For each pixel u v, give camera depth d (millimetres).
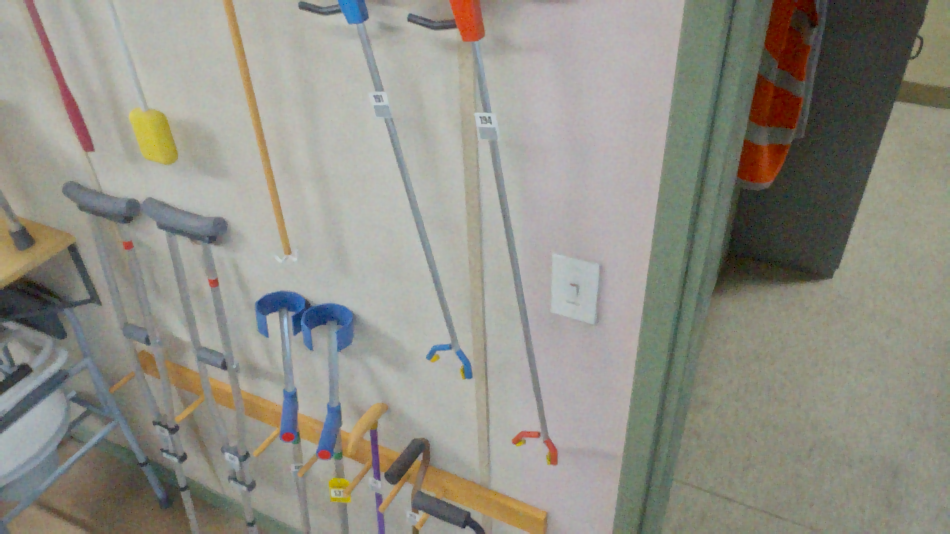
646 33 847
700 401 2563
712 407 2540
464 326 1283
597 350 1170
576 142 971
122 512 2286
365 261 1304
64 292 1926
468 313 1259
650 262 1010
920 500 2226
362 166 1174
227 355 1592
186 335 1759
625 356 1150
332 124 1151
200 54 1195
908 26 2426
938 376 2618
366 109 1102
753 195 3012
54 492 2353
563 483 1413
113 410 2018
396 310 1343
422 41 990
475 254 1166
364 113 1109
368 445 1638
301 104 1157
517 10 902
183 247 1545
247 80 1104
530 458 1415
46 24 1330
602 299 1105
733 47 808
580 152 977
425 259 1231
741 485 2288
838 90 2636
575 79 920
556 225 1065
